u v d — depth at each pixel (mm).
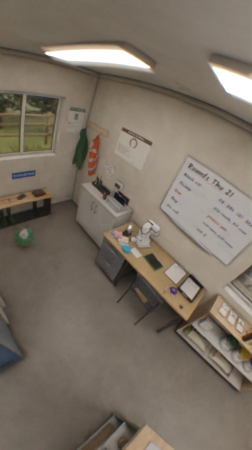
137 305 2438
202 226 1892
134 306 2411
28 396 1186
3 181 2294
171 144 1826
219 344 1870
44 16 415
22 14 388
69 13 383
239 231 1608
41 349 1585
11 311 1743
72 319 1976
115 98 2092
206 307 1991
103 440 922
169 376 1786
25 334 1630
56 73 1708
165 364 1895
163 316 2432
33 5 319
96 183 2715
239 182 1472
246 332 1664
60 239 2833
